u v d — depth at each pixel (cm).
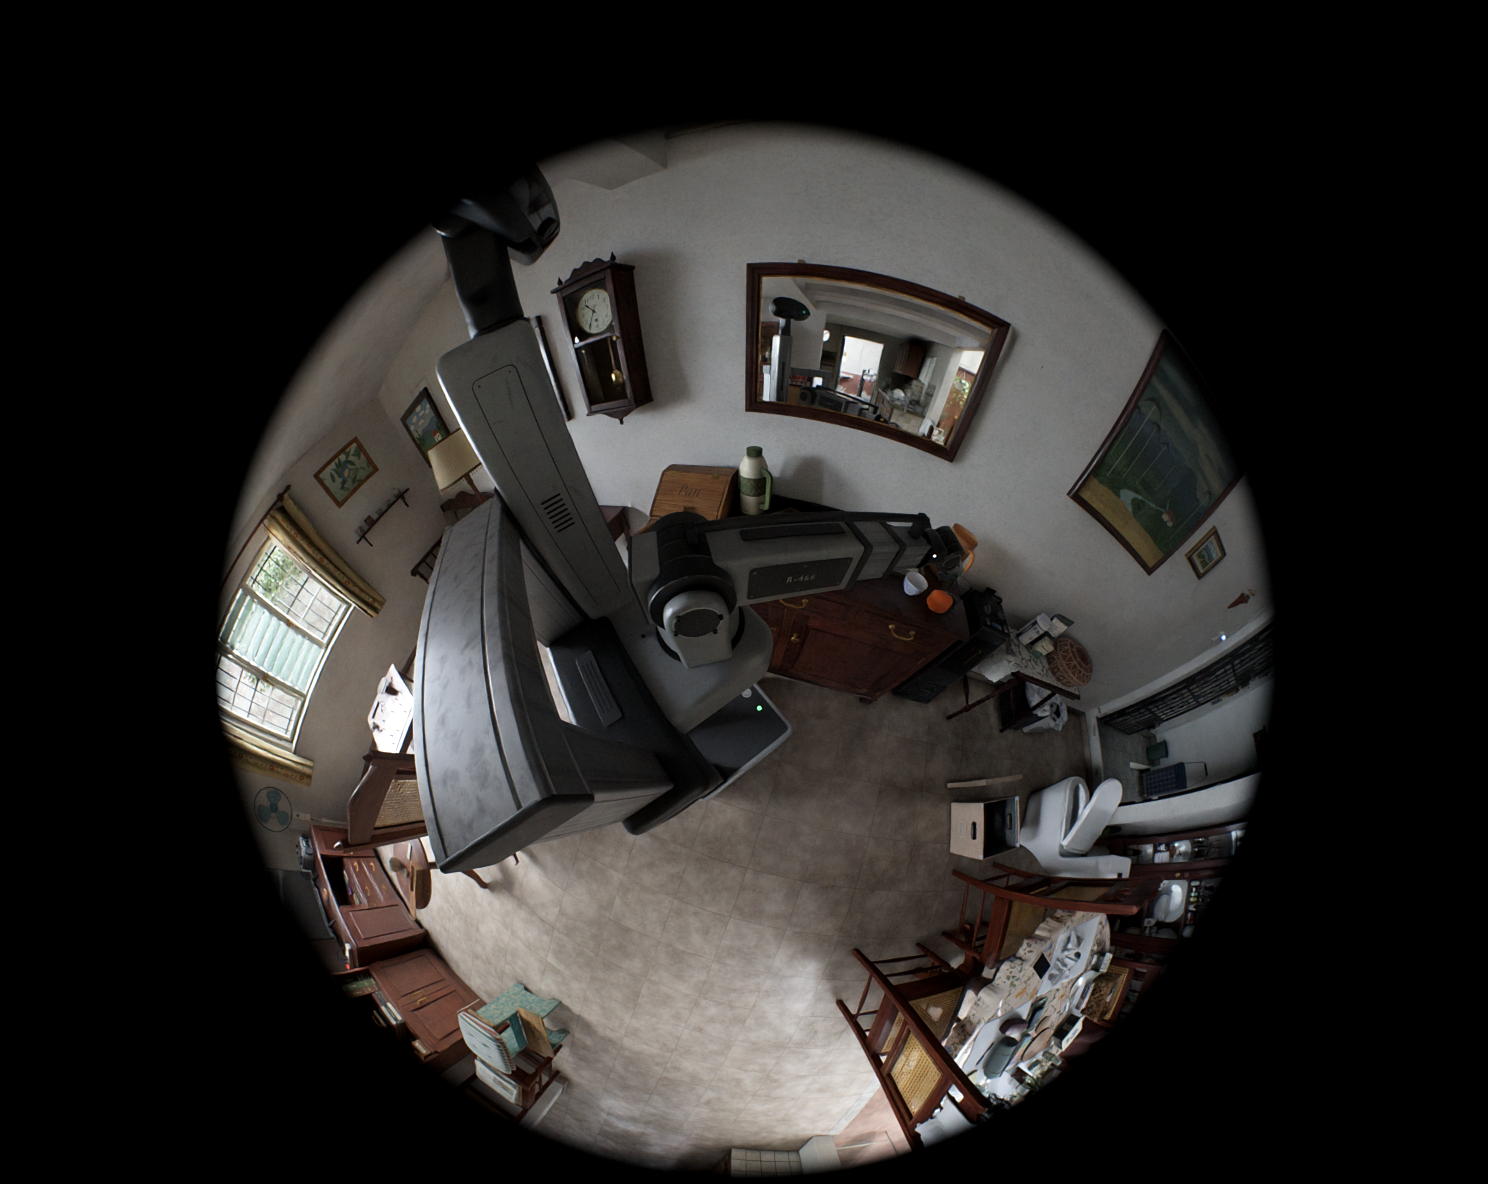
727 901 96.2
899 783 124.5
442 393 50.9
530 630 17.3
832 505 94.6
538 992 46.4
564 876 94.3
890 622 82.0
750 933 87.0
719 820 117.5
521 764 9.0
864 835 111.8
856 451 72.2
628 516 130.4
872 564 37.7
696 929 87.3
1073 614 76.0
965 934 68.4
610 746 21.0
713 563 28.8
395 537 106.0
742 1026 53.1
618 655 41.4
